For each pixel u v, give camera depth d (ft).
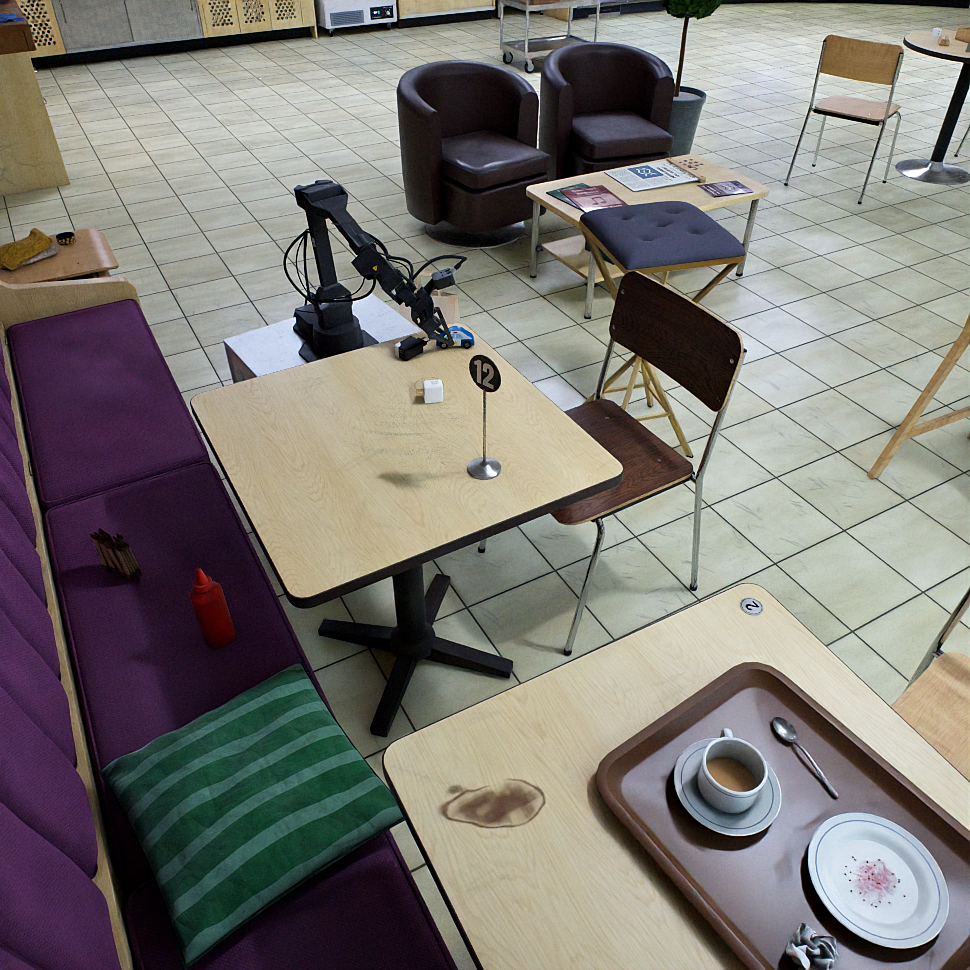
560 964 2.985
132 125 18.676
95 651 5.255
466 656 6.874
